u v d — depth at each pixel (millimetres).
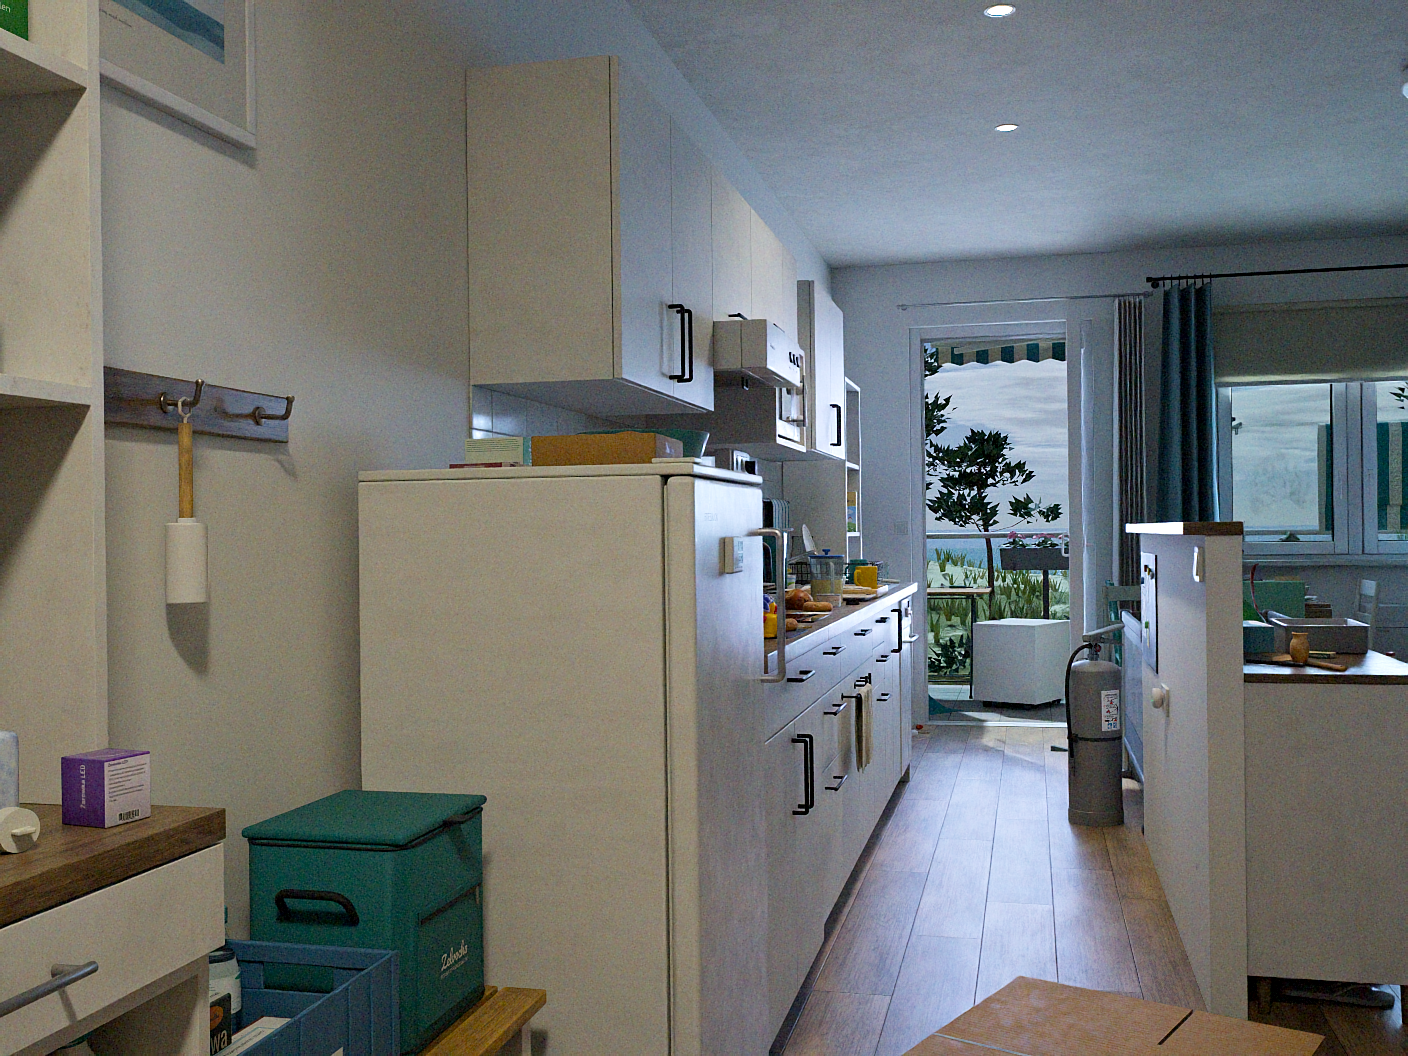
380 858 1745
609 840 2079
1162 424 7310
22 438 1322
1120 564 7336
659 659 2059
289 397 1951
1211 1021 2790
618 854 2075
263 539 2004
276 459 2041
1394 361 7090
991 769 6309
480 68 2737
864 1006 3193
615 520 2074
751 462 4327
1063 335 7640
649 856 2063
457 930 1888
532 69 2710
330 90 2213
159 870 1192
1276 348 7229
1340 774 3033
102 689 1313
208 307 1876
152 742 1745
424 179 2555
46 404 1287
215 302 1892
